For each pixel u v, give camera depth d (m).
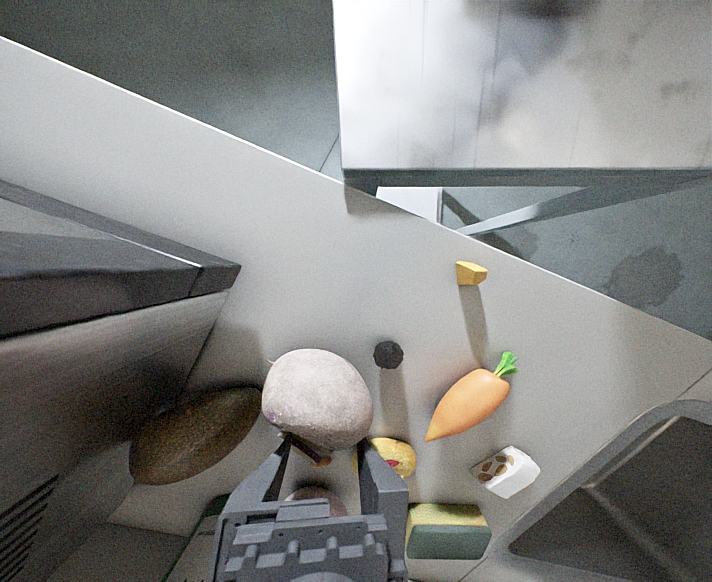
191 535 0.230
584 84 0.156
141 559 0.254
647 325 0.221
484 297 0.207
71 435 0.113
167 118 0.160
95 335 0.092
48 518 0.136
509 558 0.317
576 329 0.220
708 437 0.435
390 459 0.232
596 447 0.265
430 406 0.240
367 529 0.120
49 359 0.081
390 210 0.183
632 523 0.455
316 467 0.259
